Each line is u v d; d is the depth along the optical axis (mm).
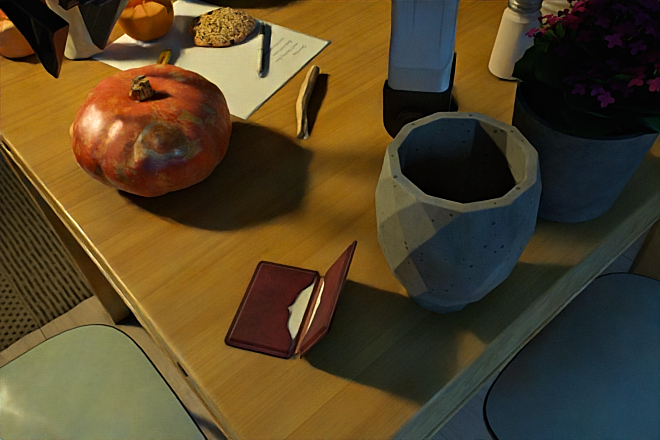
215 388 505
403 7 480
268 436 475
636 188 632
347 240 607
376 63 820
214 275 587
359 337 530
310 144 713
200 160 618
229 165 696
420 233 424
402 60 512
